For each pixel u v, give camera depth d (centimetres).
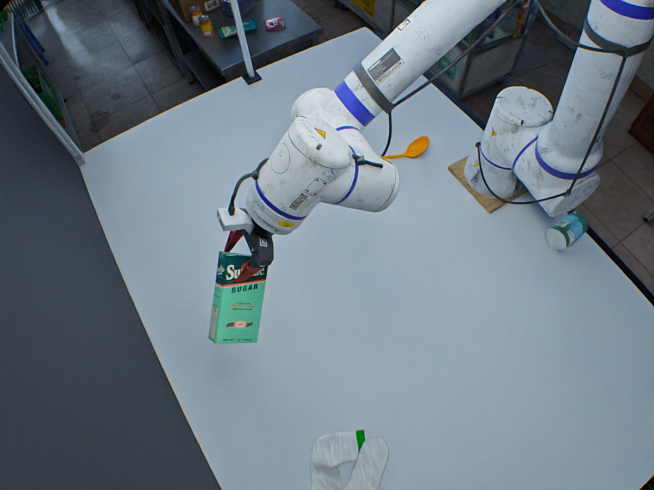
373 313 110.7
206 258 117.9
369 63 63.3
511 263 116.3
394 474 94.9
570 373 103.6
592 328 108.4
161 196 127.0
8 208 64.5
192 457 88.1
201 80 236.1
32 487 37.0
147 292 113.9
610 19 54.1
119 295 103.6
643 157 239.2
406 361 105.4
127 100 262.5
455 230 120.8
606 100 68.5
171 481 70.6
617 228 218.1
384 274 115.3
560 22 282.0
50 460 42.4
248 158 132.4
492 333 108.2
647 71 247.1
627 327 108.3
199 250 119.0
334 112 66.9
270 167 57.0
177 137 136.9
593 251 117.8
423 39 59.6
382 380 103.6
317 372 104.5
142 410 76.9
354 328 109.1
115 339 84.0
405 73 63.0
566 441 97.0
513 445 97.0
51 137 115.5
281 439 98.2
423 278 114.7
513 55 236.3
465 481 94.0
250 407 101.2
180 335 108.8
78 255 88.9
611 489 92.2
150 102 260.6
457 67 229.1
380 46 62.7
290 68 150.1
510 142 102.5
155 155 133.9
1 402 39.5
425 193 126.2
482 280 114.3
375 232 120.8
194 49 264.8
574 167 86.7
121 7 313.2
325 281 114.6
